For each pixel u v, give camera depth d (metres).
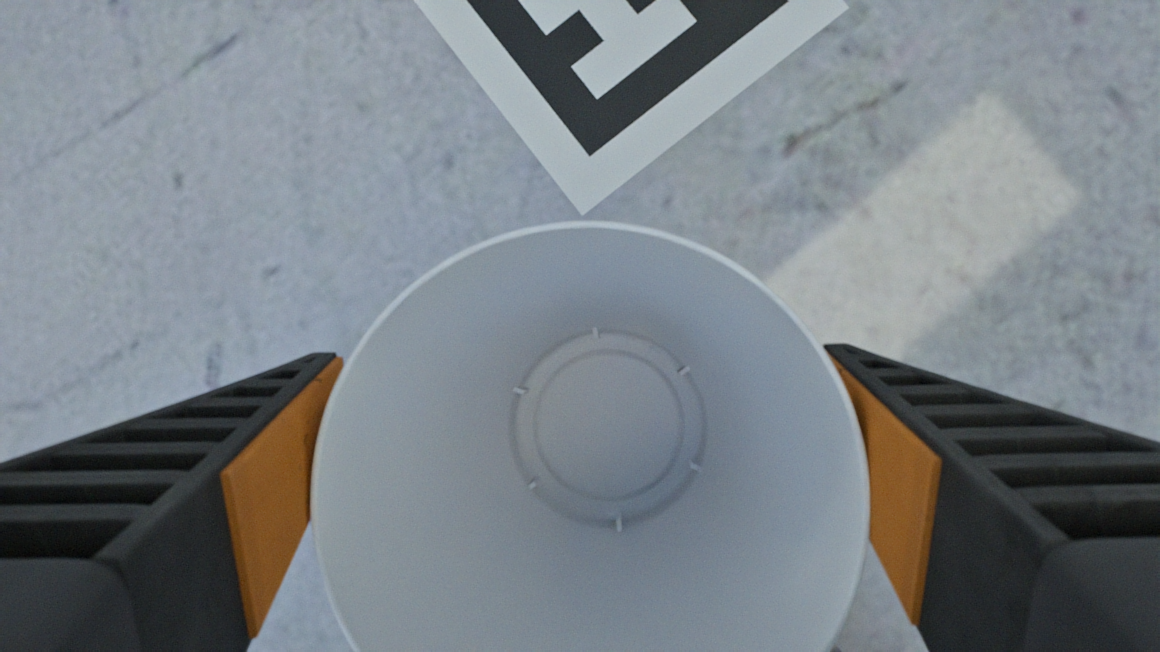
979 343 0.213
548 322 0.182
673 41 0.220
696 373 0.200
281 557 0.105
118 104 0.228
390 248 0.222
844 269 0.215
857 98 0.217
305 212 0.224
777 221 0.217
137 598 0.073
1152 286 0.211
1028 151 0.214
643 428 0.214
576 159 0.220
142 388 0.225
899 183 0.215
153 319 0.225
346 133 0.224
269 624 0.220
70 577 0.068
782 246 0.216
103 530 0.078
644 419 0.214
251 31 0.226
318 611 0.220
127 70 0.228
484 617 0.145
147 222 0.226
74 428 0.225
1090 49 0.214
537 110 0.221
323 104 0.225
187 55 0.227
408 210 0.222
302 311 0.223
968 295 0.213
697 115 0.219
